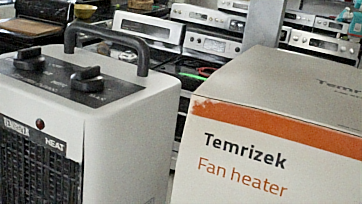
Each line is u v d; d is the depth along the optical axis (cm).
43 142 35.7
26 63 39.7
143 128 38.4
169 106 41.7
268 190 27.5
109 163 35.1
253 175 27.6
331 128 24.8
